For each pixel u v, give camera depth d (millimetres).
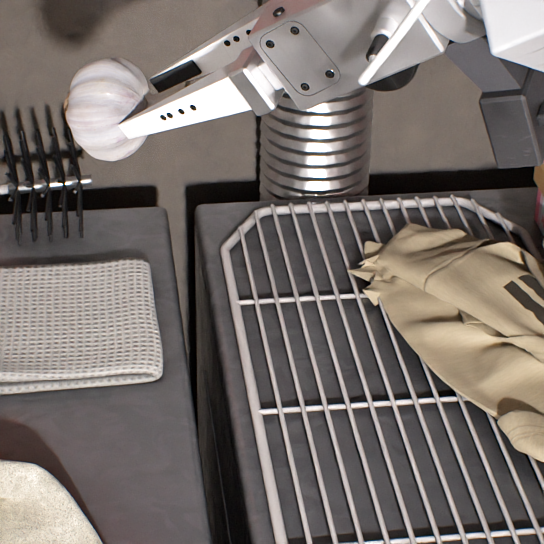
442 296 1081
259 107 687
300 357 1058
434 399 1005
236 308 1099
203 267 1183
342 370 1045
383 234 1213
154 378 1028
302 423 991
